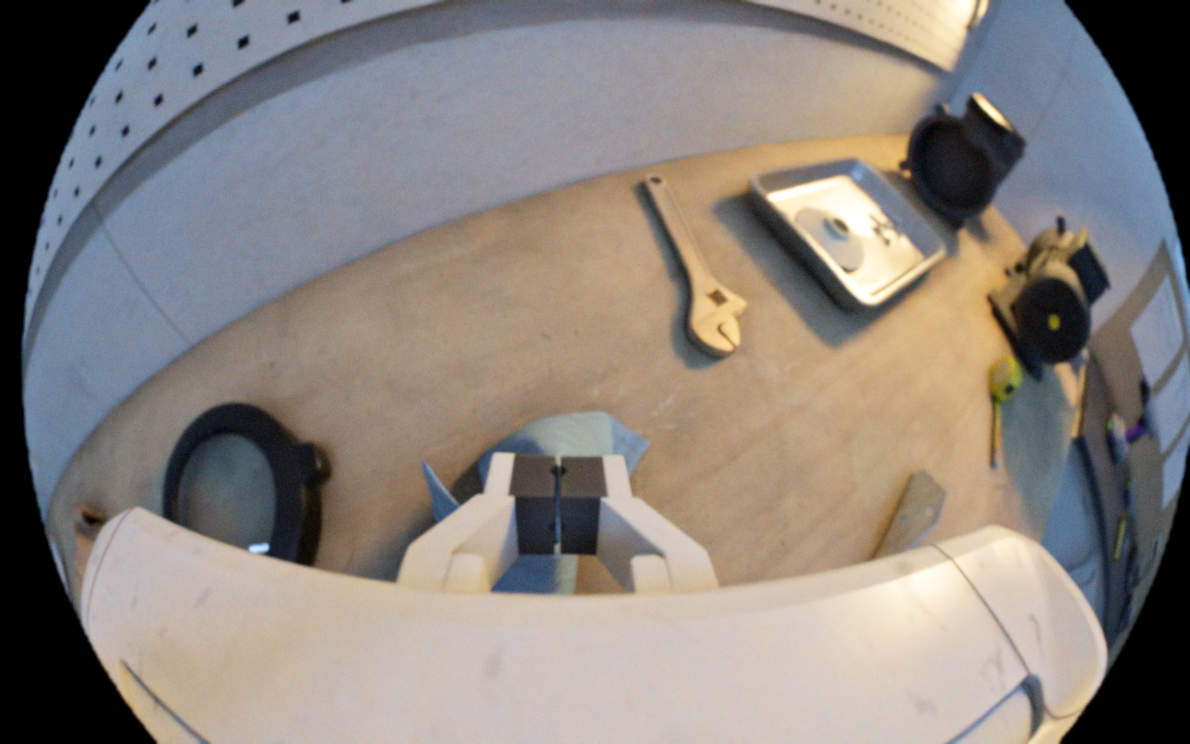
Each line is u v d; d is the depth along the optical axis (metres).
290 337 0.335
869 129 0.722
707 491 0.332
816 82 0.519
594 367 0.369
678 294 0.420
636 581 0.065
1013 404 0.445
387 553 0.272
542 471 0.092
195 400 0.286
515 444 0.178
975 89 0.680
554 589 0.141
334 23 0.176
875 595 0.051
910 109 0.724
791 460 0.355
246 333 0.328
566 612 0.051
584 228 0.444
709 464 0.343
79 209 0.085
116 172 0.121
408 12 0.218
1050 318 0.372
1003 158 0.514
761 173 0.484
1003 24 0.436
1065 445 0.436
